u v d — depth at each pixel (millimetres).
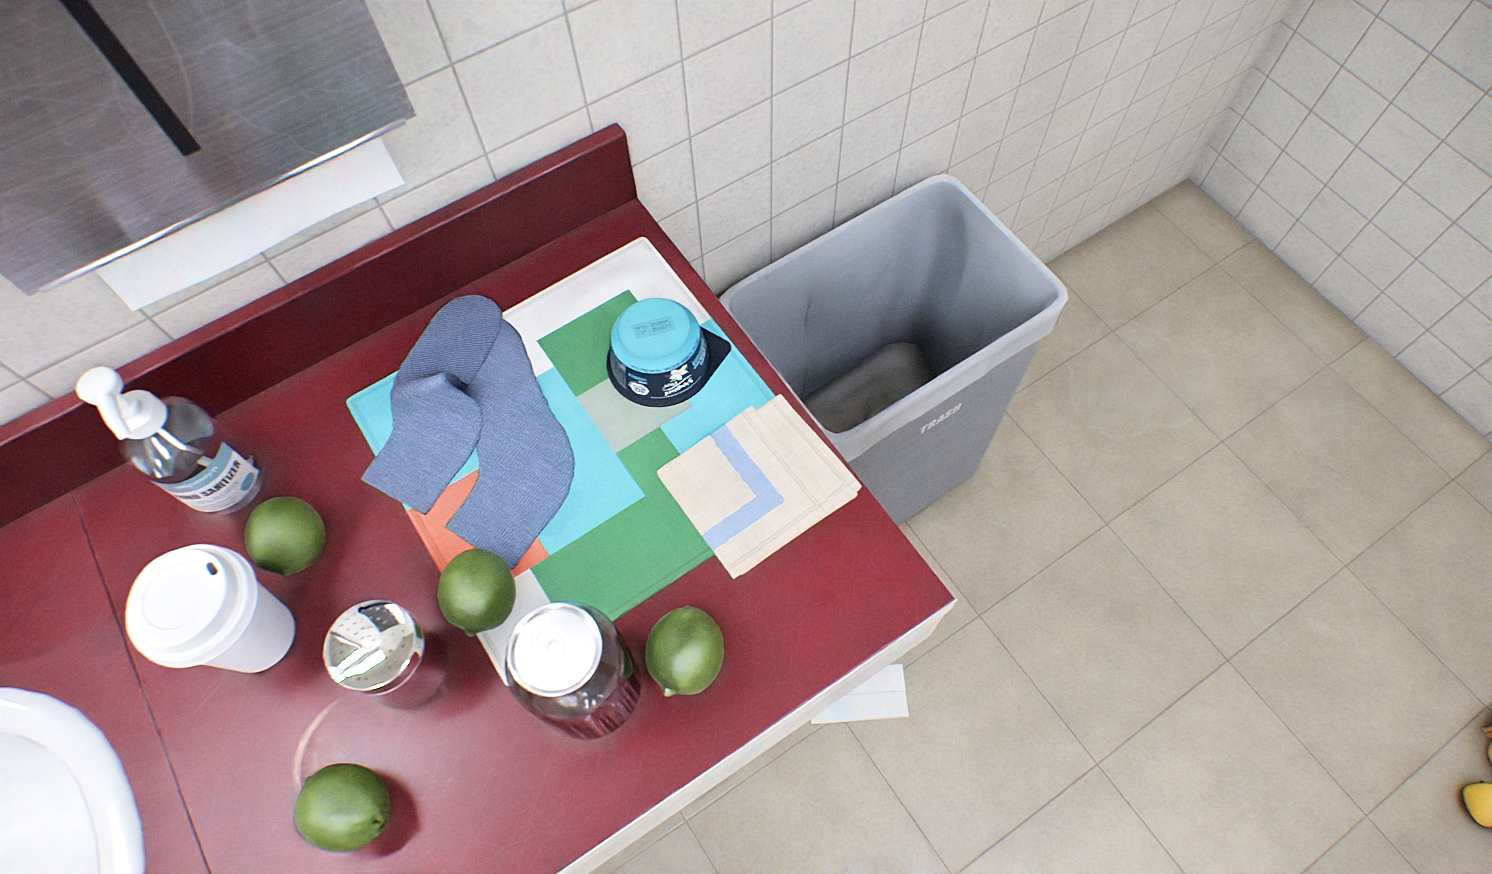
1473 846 1459
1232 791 1503
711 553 824
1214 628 1625
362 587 817
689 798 826
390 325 941
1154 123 1730
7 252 567
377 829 694
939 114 1273
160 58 531
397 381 904
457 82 789
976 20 1151
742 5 909
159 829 729
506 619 800
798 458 861
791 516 835
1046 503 1736
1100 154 1697
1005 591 1662
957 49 1177
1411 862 1451
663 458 867
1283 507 1724
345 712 769
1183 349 1882
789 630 794
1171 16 1439
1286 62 1731
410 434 879
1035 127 1466
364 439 883
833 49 1039
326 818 676
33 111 514
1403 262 1738
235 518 849
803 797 1512
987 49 1216
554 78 846
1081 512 1727
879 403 1617
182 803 738
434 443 874
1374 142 1665
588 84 875
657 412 888
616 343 862
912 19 1078
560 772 745
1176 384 1846
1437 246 1665
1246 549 1689
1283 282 1952
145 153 569
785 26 966
